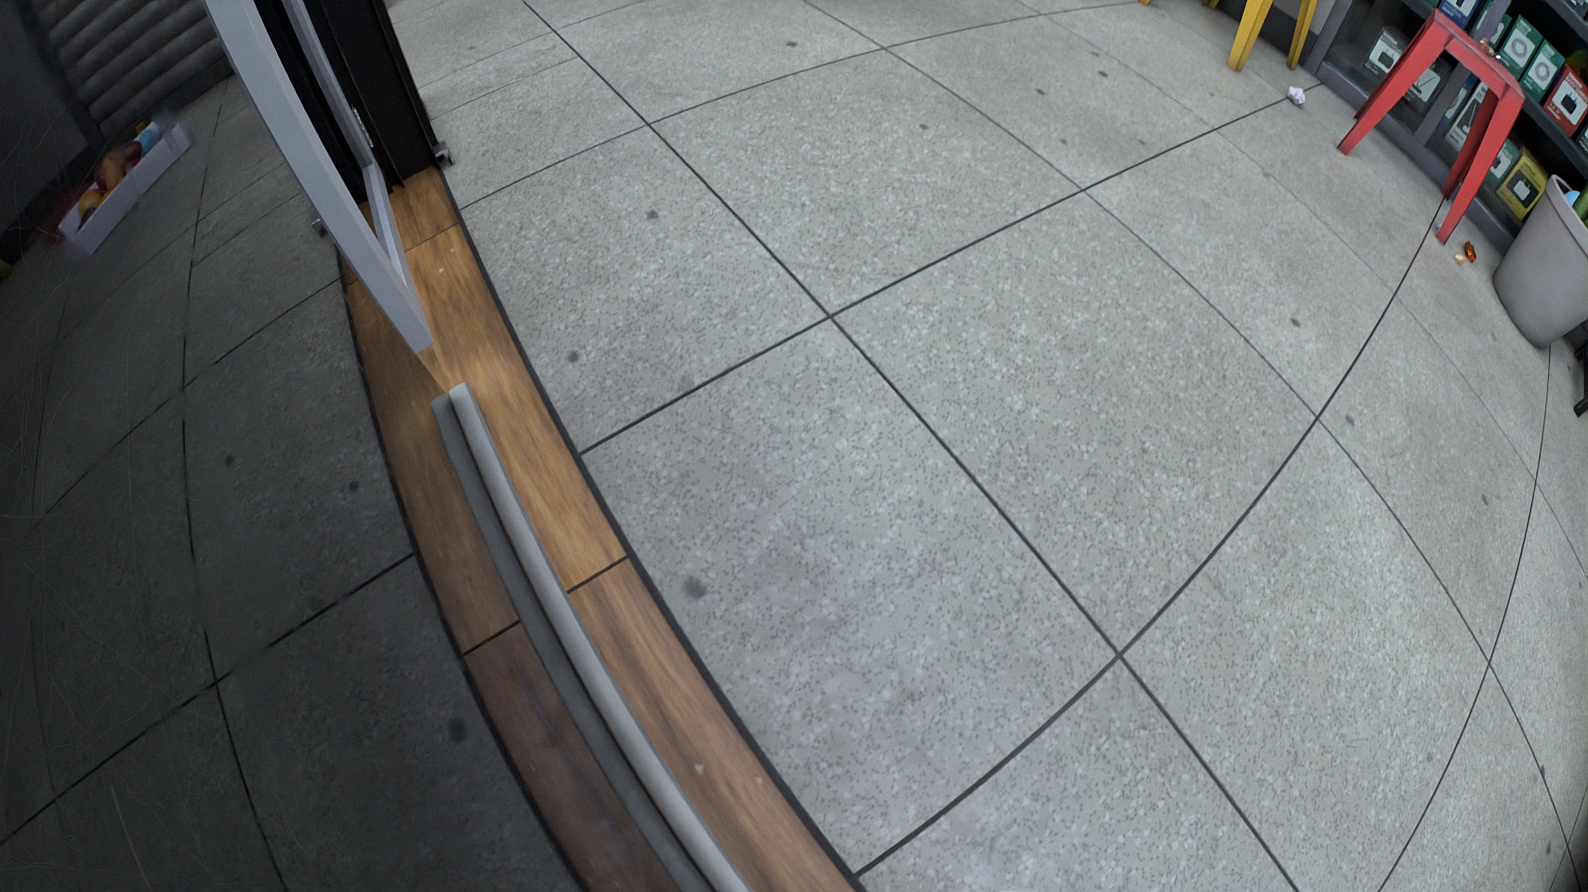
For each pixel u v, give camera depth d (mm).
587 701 515
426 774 188
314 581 189
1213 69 1221
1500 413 759
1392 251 943
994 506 652
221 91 247
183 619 106
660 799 496
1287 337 793
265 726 118
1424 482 680
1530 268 806
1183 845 475
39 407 72
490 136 945
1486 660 540
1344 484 675
